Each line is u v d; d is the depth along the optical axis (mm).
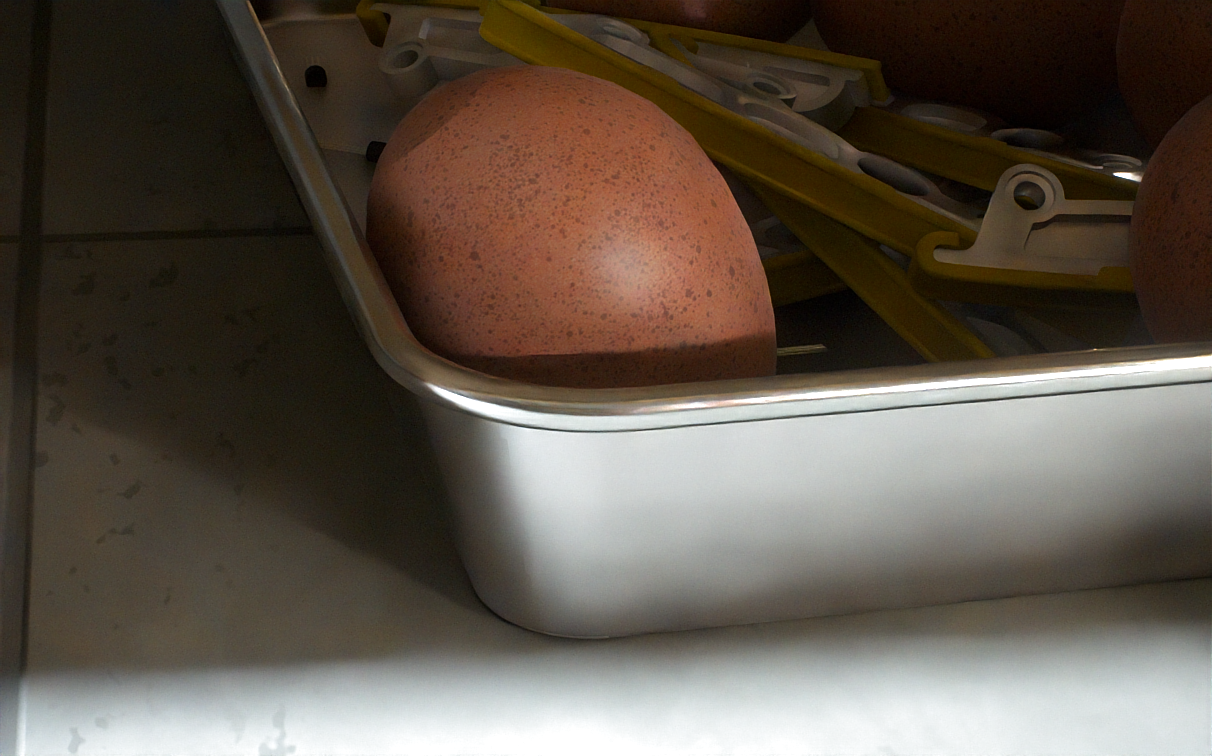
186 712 449
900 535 471
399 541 498
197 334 568
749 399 439
